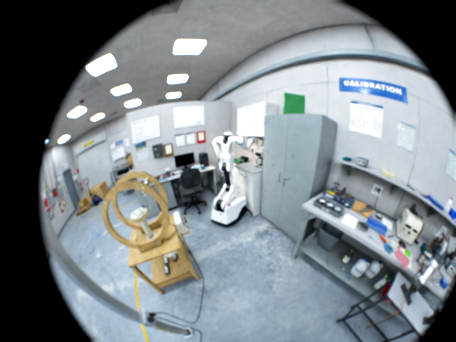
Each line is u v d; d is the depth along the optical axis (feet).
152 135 6.876
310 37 2.312
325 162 4.525
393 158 2.631
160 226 3.809
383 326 1.369
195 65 5.822
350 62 2.069
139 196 6.420
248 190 7.608
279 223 6.823
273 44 3.889
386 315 1.722
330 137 4.067
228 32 2.648
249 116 6.843
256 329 2.723
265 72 5.281
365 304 2.687
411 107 1.166
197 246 5.832
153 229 3.656
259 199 7.849
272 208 6.945
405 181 2.409
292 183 5.300
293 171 5.058
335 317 2.684
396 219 2.944
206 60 5.453
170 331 1.558
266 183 6.727
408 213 1.961
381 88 1.806
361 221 2.965
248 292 3.995
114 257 3.869
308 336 2.295
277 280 4.445
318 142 3.748
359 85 2.457
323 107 4.186
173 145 8.358
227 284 4.246
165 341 1.648
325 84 3.538
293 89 4.847
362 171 3.882
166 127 7.347
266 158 6.125
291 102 4.313
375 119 2.670
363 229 2.699
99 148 9.168
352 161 3.953
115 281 2.772
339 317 2.633
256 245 6.109
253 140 7.267
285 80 4.891
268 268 4.964
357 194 4.318
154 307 2.687
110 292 2.134
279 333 2.555
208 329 2.557
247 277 4.576
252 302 3.638
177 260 4.228
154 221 3.629
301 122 3.956
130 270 3.682
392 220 2.955
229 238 6.469
